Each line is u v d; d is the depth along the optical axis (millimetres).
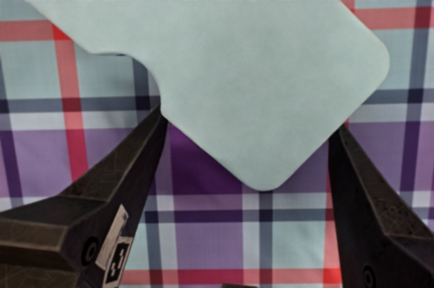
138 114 167
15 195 178
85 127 169
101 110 167
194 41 123
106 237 109
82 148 171
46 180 175
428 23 154
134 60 161
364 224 115
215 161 171
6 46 162
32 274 94
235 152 132
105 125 168
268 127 129
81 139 170
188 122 130
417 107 162
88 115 168
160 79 126
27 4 157
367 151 167
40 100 167
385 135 165
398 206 110
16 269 94
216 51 123
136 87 164
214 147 132
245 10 120
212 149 132
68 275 94
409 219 107
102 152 171
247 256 181
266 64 124
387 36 156
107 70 163
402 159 167
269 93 126
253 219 176
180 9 120
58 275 94
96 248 102
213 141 131
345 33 120
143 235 180
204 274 184
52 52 162
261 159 133
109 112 167
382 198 112
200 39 122
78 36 123
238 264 182
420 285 85
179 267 184
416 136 165
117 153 120
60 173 174
